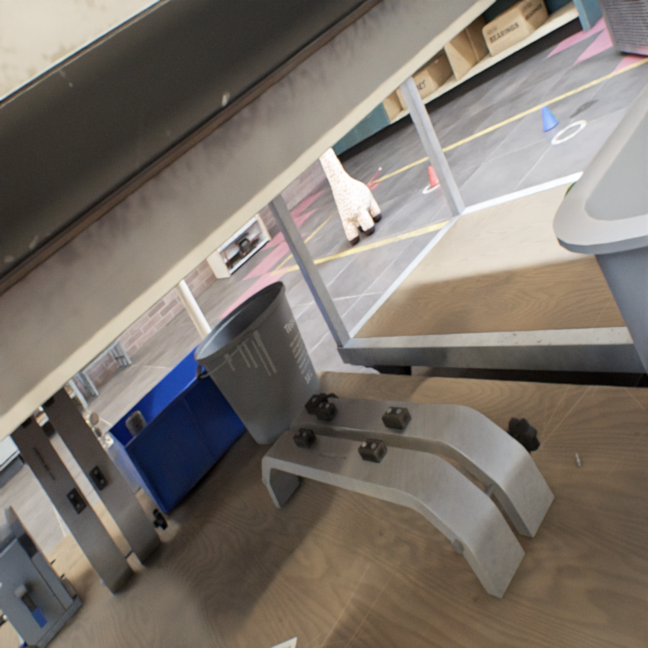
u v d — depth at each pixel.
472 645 0.700
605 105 2.551
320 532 1.074
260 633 0.963
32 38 0.208
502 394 1.051
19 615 1.395
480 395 1.091
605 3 2.905
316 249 4.050
